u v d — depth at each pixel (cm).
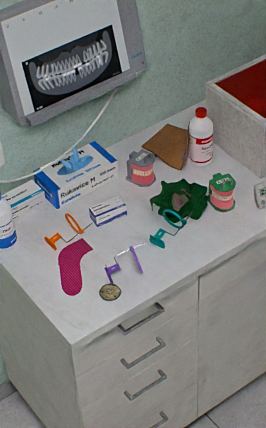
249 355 290.6
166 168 267.2
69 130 261.9
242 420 302.8
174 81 278.9
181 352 260.5
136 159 257.7
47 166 257.5
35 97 233.1
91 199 258.2
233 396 310.6
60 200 254.4
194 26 270.5
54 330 225.0
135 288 231.2
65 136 262.2
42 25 226.7
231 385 294.9
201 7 267.7
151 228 247.9
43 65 231.2
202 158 264.9
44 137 257.0
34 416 307.9
